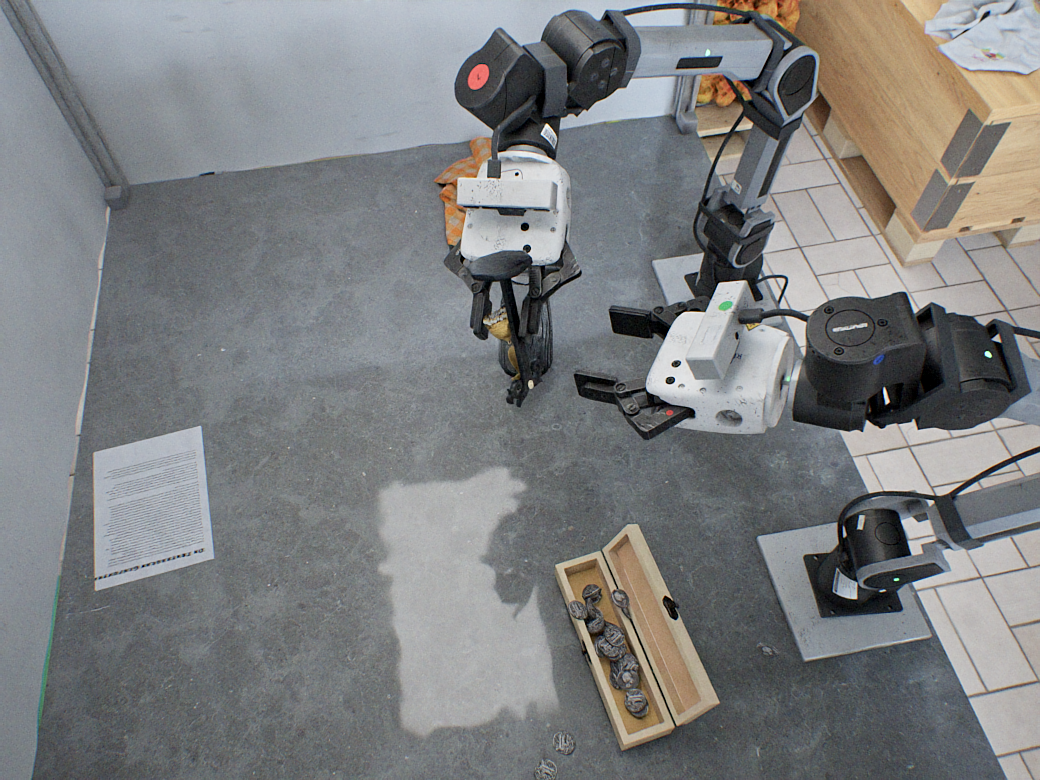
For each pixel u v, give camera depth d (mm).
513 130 761
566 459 1106
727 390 635
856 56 2548
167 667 958
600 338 1221
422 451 1116
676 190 1397
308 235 1349
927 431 2176
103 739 915
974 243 2553
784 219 2628
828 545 1020
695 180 1410
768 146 1004
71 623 989
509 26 1309
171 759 902
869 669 945
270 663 959
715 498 1070
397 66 1332
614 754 898
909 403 588
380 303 1265
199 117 1345
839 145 2731
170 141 1367
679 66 810
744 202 1077
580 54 734
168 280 1298
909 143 2364
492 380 1180
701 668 868
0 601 890
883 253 2536
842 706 923
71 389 1149
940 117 2214
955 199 2278
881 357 548
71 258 1211
